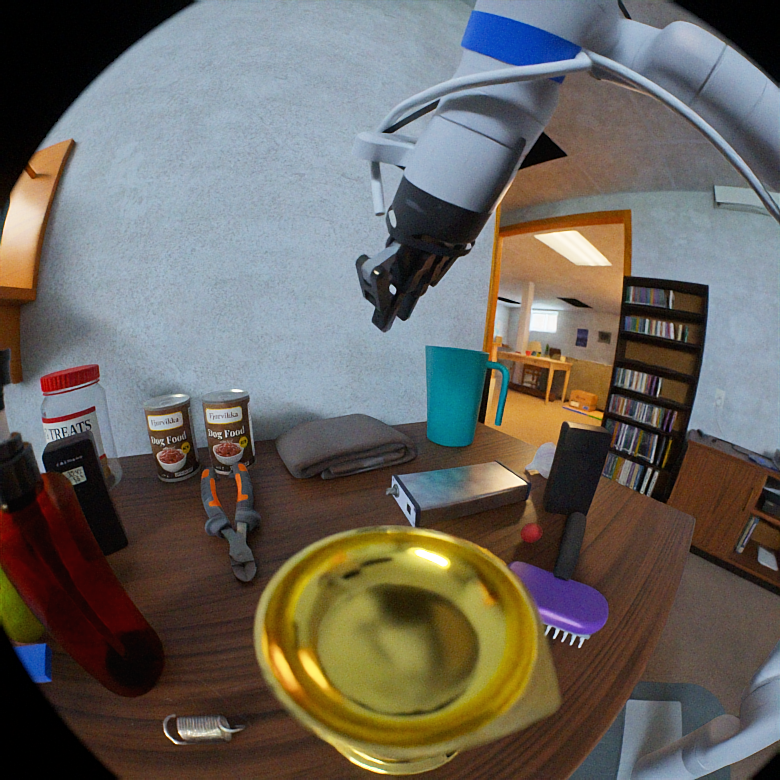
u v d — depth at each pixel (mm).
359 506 324
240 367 422
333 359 525
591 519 327
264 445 445
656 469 1441
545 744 82
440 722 53
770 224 595
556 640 163
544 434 2995
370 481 384
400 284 229
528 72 62
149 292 277
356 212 450
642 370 1624
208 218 297
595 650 147
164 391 342
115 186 149
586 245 2718
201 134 208
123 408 293
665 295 1349
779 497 717
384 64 306
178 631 111
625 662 130
